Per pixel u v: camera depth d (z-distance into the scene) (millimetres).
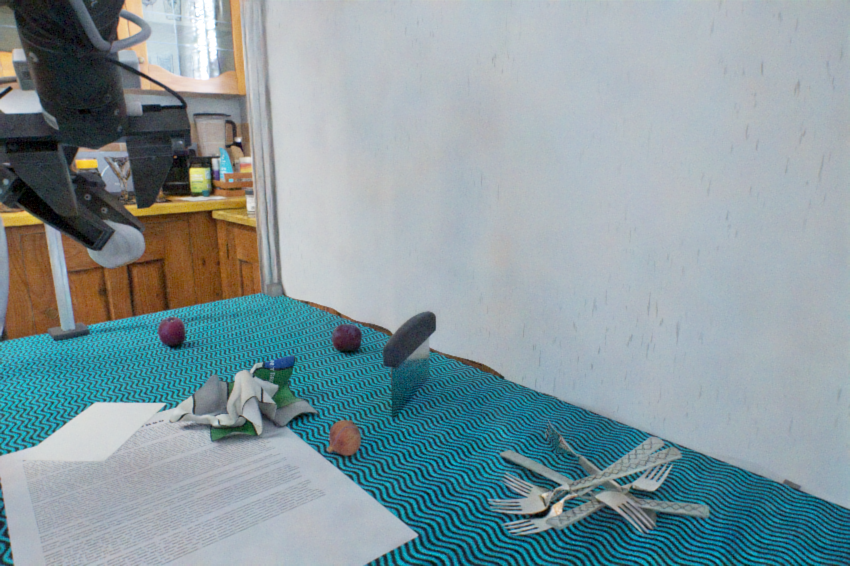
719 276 624
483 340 931
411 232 1007
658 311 686
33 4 335
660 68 643
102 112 419
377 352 996
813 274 565
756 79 569
